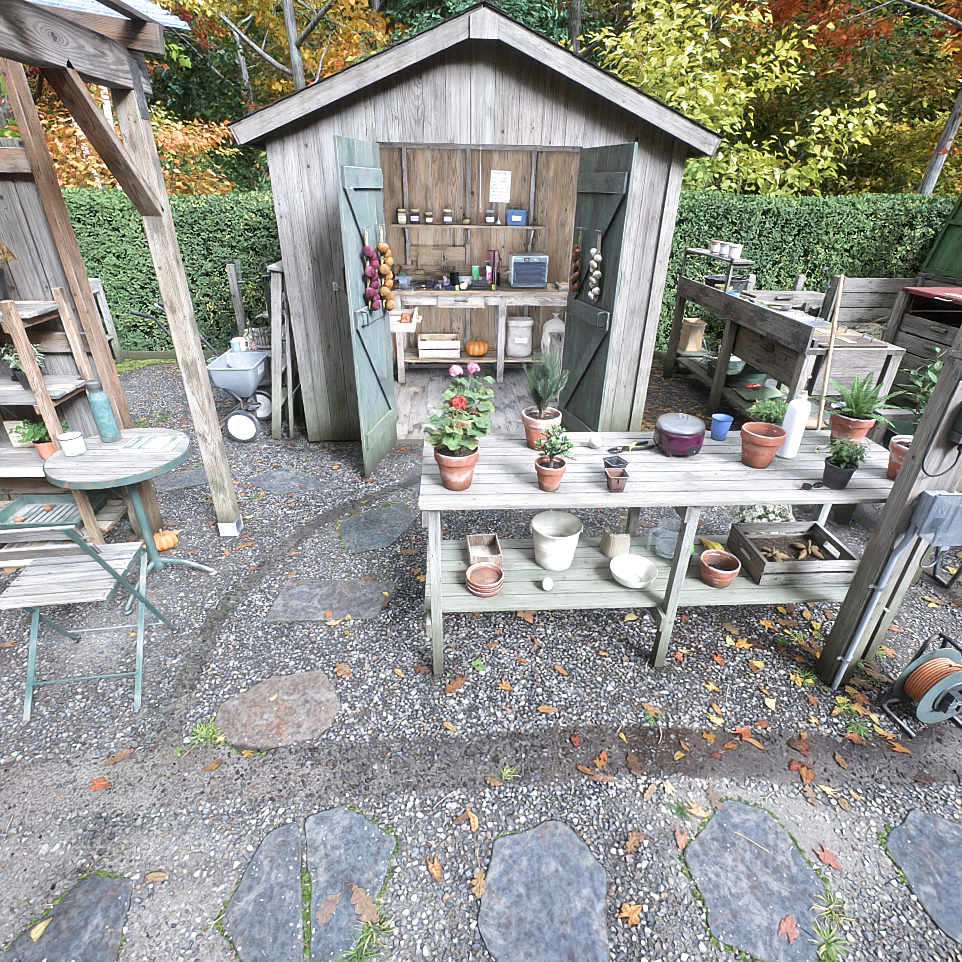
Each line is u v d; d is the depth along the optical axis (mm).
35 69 17260
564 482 1964
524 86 3179
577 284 3472
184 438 2479
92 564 2033
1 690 2098
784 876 1570
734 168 7704
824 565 2217
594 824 1698
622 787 1804
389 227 5272
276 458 3911
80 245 5653
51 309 2347
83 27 1793
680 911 1500
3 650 2278
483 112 3229
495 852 1615
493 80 3158
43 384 2296
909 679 1996
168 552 2904
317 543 3000
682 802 1756
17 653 2272
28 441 2459
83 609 2508
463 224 5199
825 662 2199
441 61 3101
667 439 2118
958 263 5467
